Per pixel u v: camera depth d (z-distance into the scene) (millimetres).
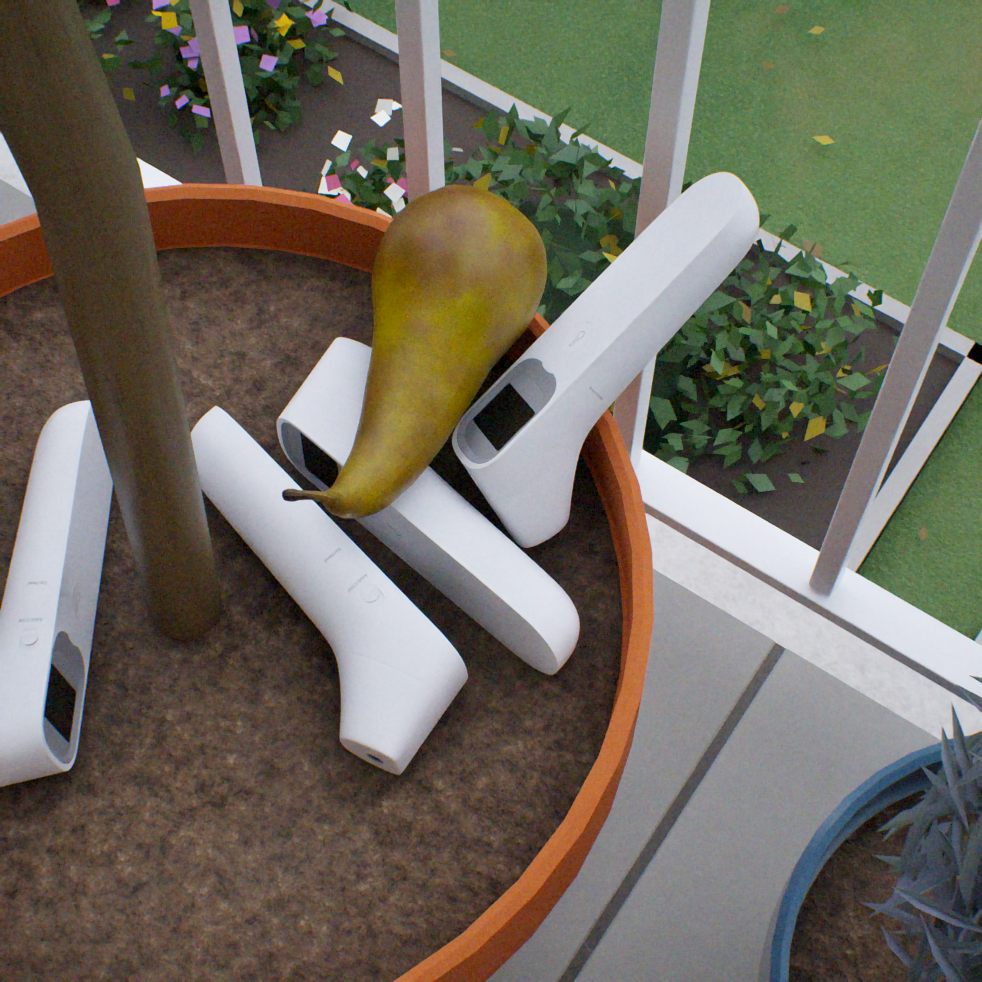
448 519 625
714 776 902
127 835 610
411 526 627
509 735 627
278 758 623
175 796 616
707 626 939
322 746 625
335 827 611
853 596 838
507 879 603
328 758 623
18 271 706
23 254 699
